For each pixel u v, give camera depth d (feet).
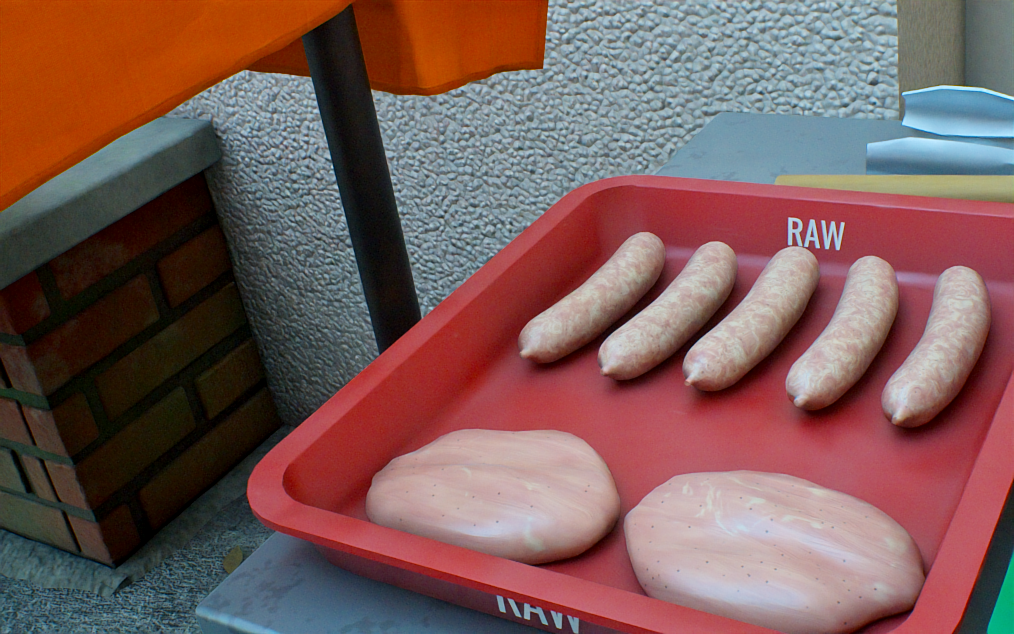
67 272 3.755
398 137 3.676
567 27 3.190
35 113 1.584
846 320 1.771
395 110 3.630
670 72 3.101
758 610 1.355
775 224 2.107
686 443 1.719
